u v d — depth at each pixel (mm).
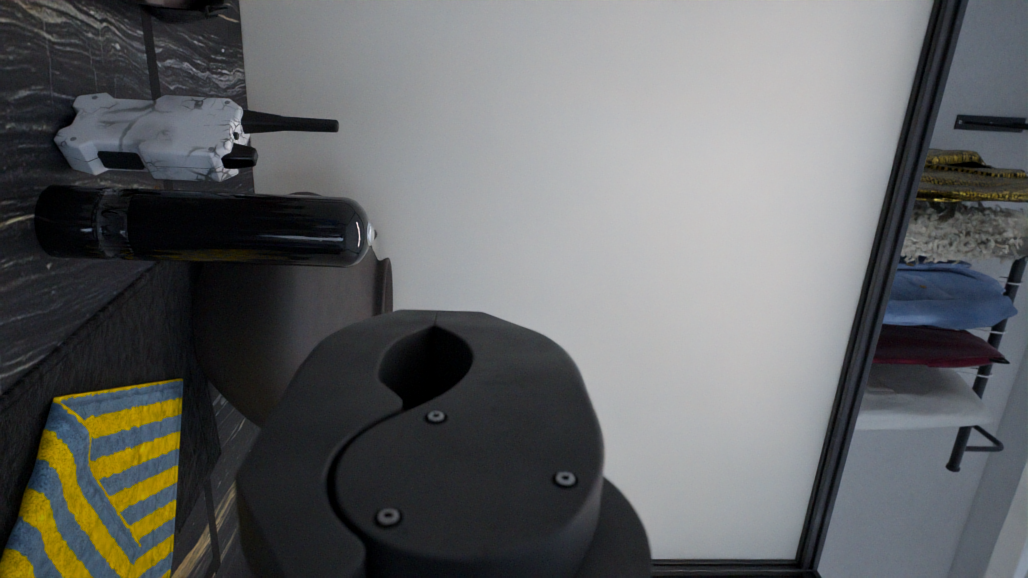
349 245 491
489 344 161
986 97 1654
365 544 96
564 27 900
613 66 921
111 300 574
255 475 106
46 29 477
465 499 103
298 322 672
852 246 1038
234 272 691
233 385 704
